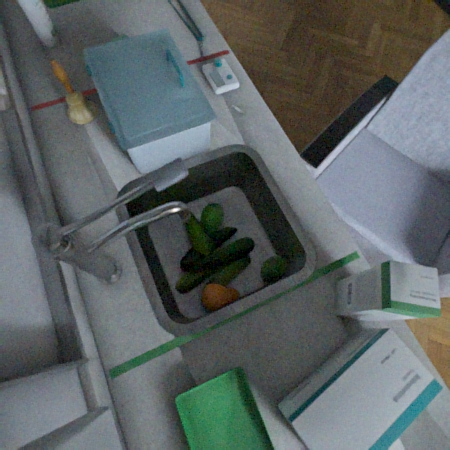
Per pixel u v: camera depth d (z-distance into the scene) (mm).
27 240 518
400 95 1301
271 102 1970
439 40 1145
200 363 565
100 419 193
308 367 572
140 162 654
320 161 1086
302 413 448
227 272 757
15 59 820
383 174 1300
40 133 736
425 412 554
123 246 641
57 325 487
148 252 704
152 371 556
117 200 386
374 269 480
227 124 774
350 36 2248
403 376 474
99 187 690
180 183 762
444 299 1544
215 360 568
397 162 1350
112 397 538
